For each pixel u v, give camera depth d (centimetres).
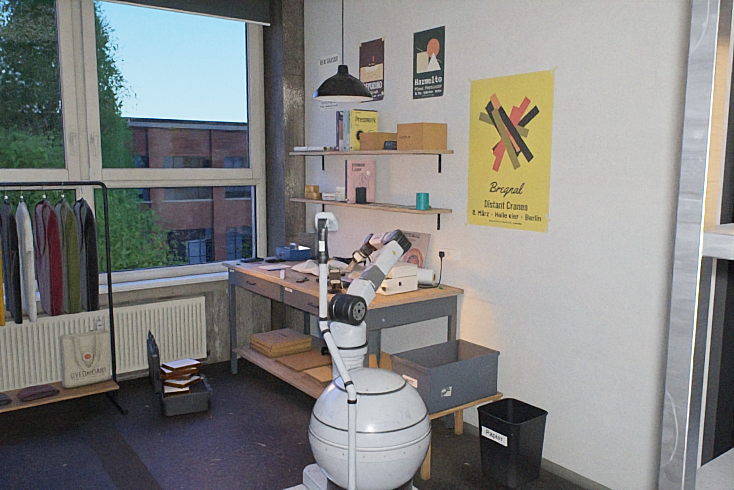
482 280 373.1
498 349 367.0
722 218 260.4
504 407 352.3
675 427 84.0
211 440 379.4
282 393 456.9
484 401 353.8
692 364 81.5
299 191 524.7
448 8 378.7
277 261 483.0
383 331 455.6
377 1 432.6
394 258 307.5
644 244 289.6
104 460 353.1
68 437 382.5
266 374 497.6
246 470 342.7
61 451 364.0
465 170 377.5
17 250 368.8
